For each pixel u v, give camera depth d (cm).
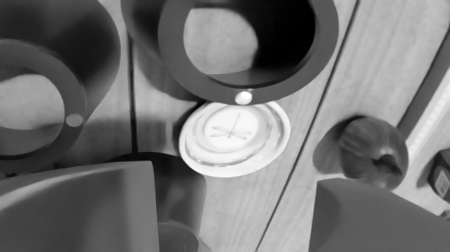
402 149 25.4
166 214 29.4
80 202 5.9
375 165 26.1
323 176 37.0
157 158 30.1
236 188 37.0
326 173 36.6
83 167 7.2
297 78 17.2
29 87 21.0
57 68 14.3
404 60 22.0
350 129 27.3
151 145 29.4
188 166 31.9
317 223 5.5
